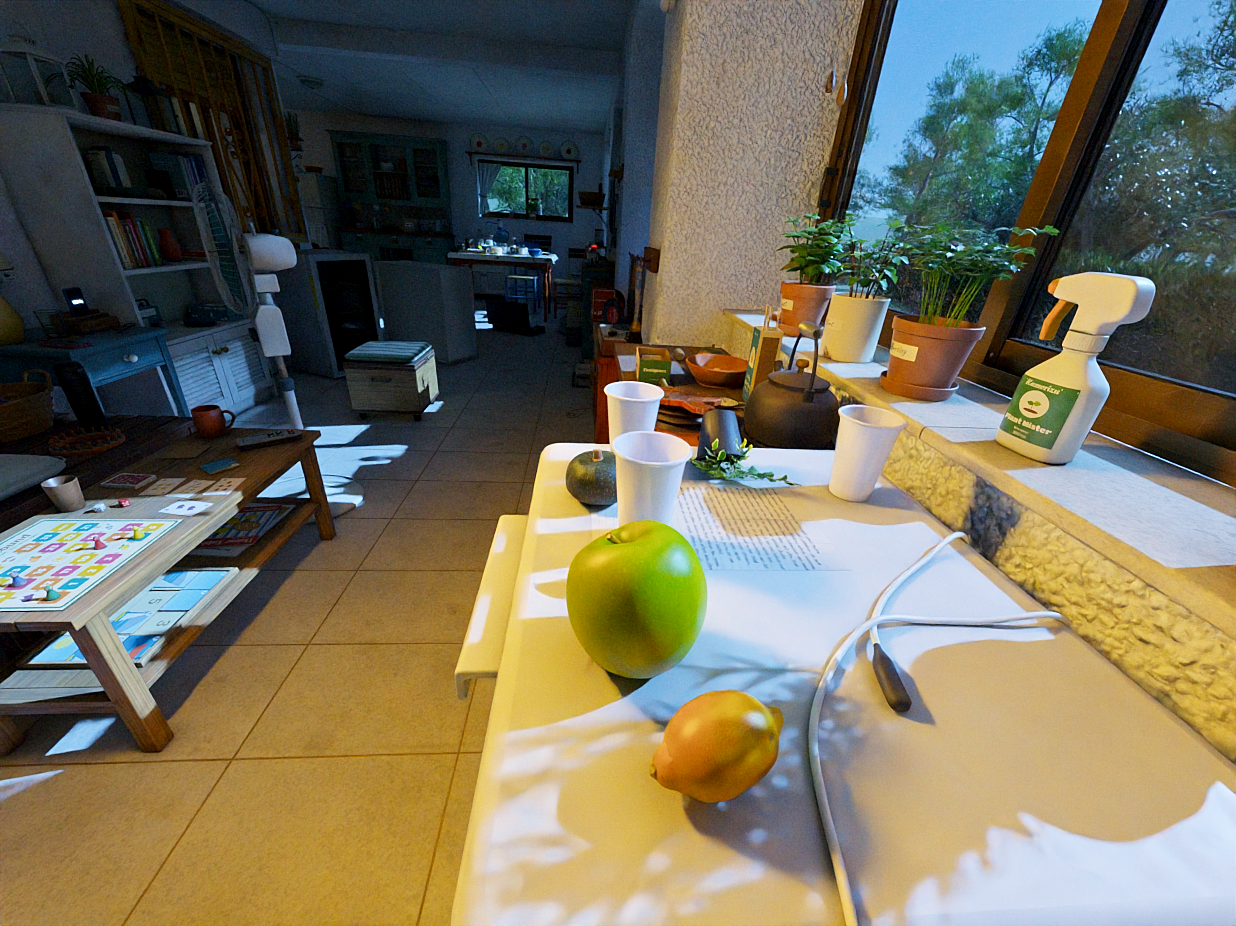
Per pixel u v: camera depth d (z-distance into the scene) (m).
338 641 1.386
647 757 0.268
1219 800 0.266
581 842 0.229
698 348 1.548
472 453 2.552
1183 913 0.219
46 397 1.606
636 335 1.706
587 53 3.608
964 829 0.244
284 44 3.479
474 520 1.985
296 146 3.662
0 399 1.552
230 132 3.018
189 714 1.162
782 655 0.340
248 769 1.057
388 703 1.220
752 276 1.509
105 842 0.923
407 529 1.900
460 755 1.113
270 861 0.911
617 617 0.271
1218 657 0.356
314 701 1.213
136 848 0.917
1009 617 0.377
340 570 1.663
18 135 1.824
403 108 6.022
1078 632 0.455
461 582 1.642
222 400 2.657
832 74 1.174
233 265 1.433
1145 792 0.267
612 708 0.294
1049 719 0.306
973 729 0.296
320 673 1.287
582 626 0.286
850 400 0.848
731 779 0.228
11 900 0.839
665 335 1.574
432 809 1.008
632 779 0.257
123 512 1.171
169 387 2.196
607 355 2.123
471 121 6.541
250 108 3.213
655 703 0.299
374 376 2.741
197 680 1.246
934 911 0.213
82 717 1.140
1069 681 0.334
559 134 6.853
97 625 0.927
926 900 0.217
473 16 3.153
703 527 0.482
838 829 0.241
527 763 0.261
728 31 1.233
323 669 1.299
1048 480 0.501
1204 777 0.277
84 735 1.102
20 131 1.819
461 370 3.934
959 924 0.210
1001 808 0.255
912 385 0.731
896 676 0.314
